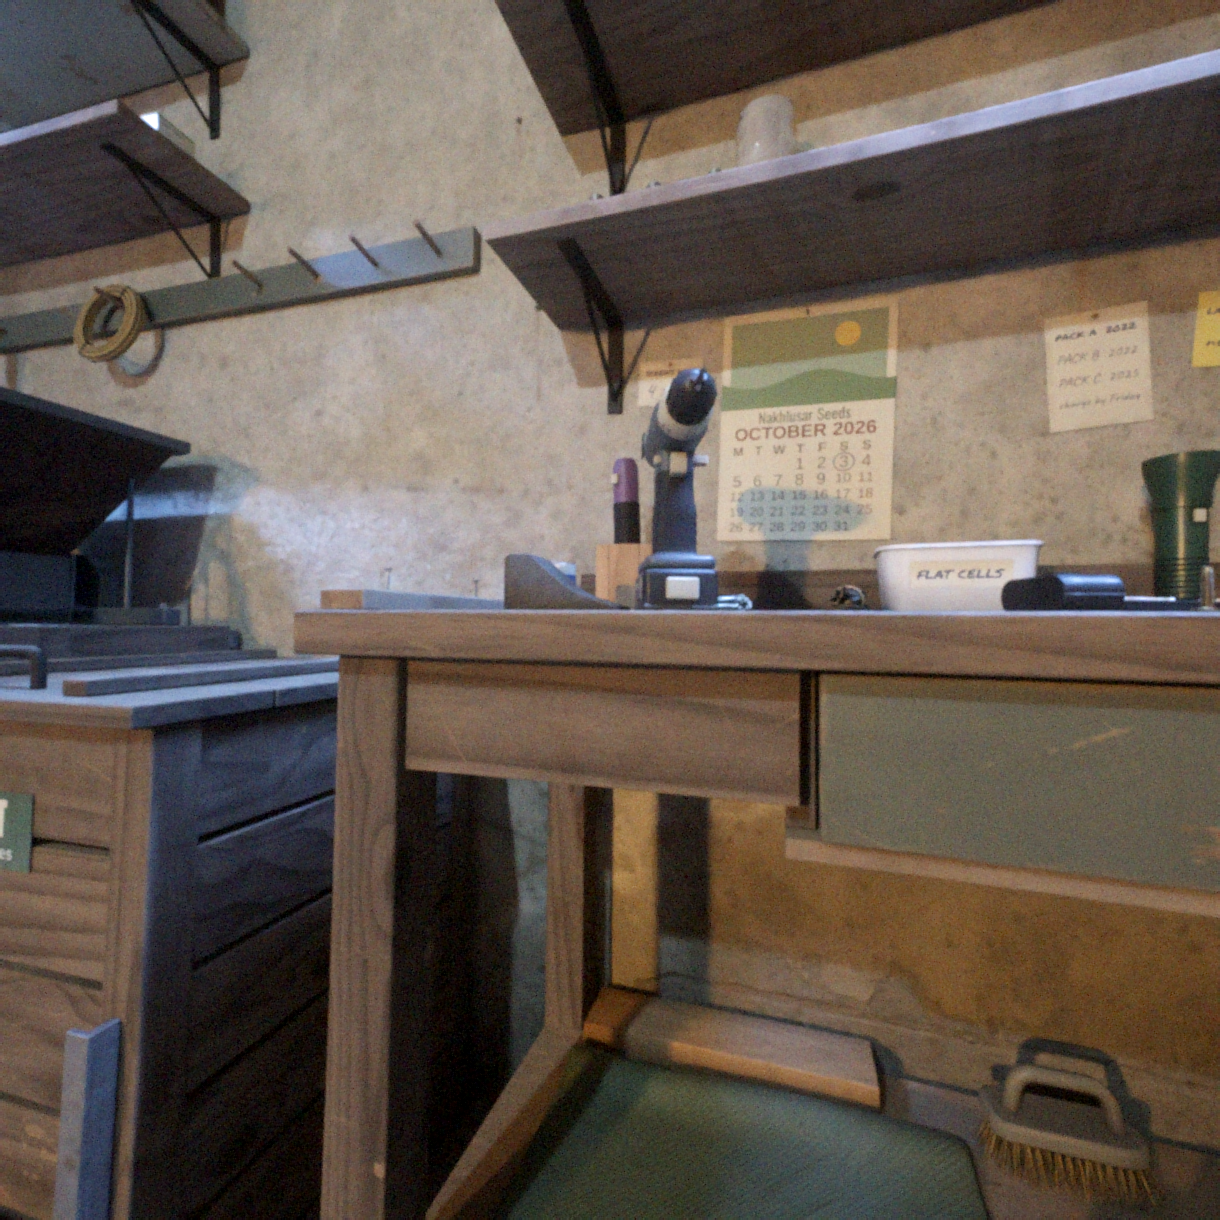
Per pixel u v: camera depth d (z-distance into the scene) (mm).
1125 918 772
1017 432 818
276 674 736
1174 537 674
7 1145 569
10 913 578
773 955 897
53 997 558
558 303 937
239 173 1246
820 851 402
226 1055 600
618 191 990
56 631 923
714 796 424
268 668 725
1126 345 783
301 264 1124
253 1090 630
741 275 859
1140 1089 765
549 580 607
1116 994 773
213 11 1170
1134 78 581
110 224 1287
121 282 1342
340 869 507
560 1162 683
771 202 713
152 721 510
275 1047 654
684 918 938
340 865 507
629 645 406
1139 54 790
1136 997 767
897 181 682
